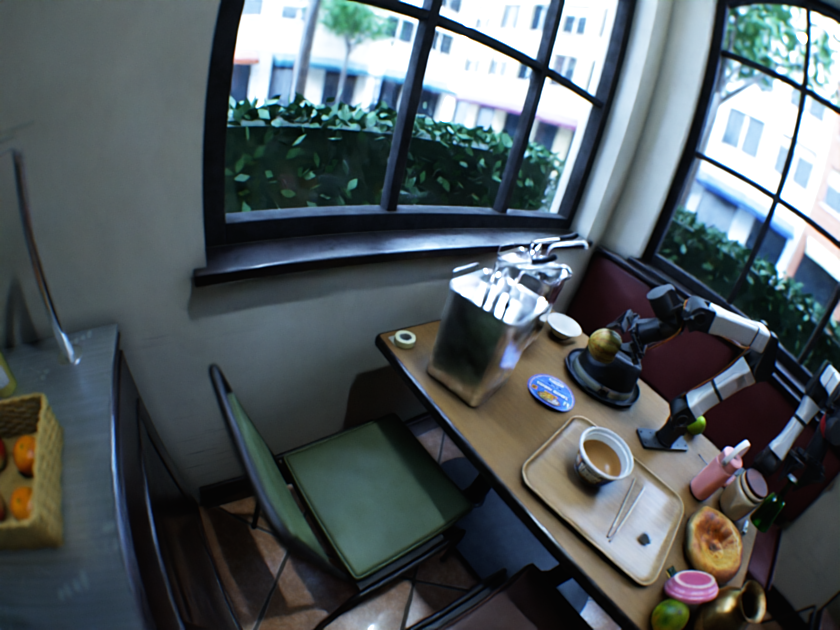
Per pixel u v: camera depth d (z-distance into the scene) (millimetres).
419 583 999
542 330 1159
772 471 574
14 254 337
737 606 272
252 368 848
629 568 480
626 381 885
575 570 490
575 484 650
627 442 781
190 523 707
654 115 1181
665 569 473
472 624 565
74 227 412
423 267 994
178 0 307
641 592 435
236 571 875
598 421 832
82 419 368
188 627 311
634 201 1394
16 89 195
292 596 863
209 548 802
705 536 509
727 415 1069
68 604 155
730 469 550
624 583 456
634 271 1399
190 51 381
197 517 842
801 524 689
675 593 380
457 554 1118
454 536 799
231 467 1010
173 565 418
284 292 782
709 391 665
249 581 861
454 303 735
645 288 1382
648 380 1395
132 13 272
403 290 1002
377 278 921
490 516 1253
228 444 945
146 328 612
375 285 932
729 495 579
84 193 397
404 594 956
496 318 668
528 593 639
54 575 171
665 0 813
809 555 581
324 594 899
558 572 935
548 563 1091
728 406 1069
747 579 628
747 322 565
